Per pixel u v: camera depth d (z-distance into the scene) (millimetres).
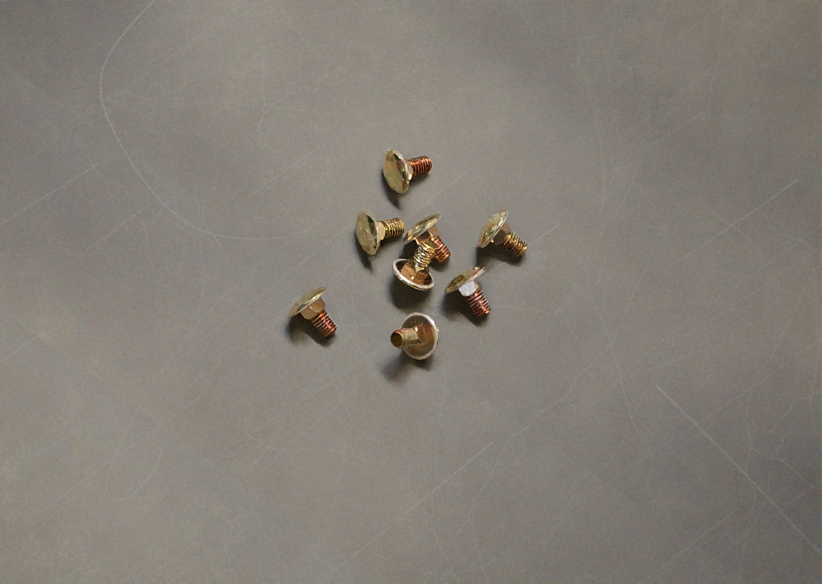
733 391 922
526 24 978
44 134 961
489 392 922
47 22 978
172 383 924
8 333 931
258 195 951
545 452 914
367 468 912
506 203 950
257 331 931
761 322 932
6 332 931
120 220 948
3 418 919
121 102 966
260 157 957
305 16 979
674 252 943
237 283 938
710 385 923
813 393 922
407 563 898
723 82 969
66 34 976
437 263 941
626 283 938
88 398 921
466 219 948
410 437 916
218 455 913
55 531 903
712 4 981
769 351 928
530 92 967
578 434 916
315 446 915
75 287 938
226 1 982
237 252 943
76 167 956
